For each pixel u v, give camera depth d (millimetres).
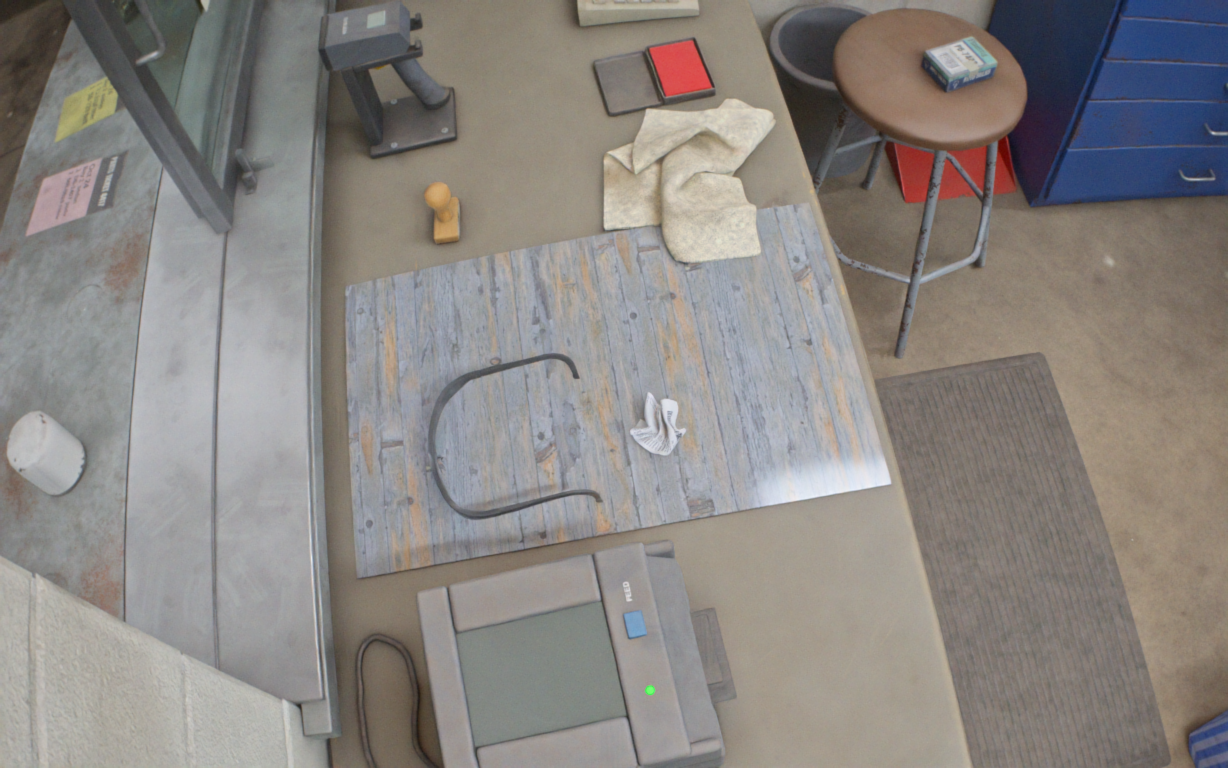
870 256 2212
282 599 948
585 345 1108
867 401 1071
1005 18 2069
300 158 1144
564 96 1245
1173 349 2109
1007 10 2044
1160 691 1848
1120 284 2172
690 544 1027
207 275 1090
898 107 1545
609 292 1131
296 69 1206
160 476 1001
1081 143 1964
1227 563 1931
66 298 1098
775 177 1183
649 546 867
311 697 913
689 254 1135
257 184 1135
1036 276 2183
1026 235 2224
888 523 1026
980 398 2075
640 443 1055
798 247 1143
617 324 1116
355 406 1095
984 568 1948
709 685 870
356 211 1196
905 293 2176
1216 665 1858
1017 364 2100
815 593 1004
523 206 1183
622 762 793
